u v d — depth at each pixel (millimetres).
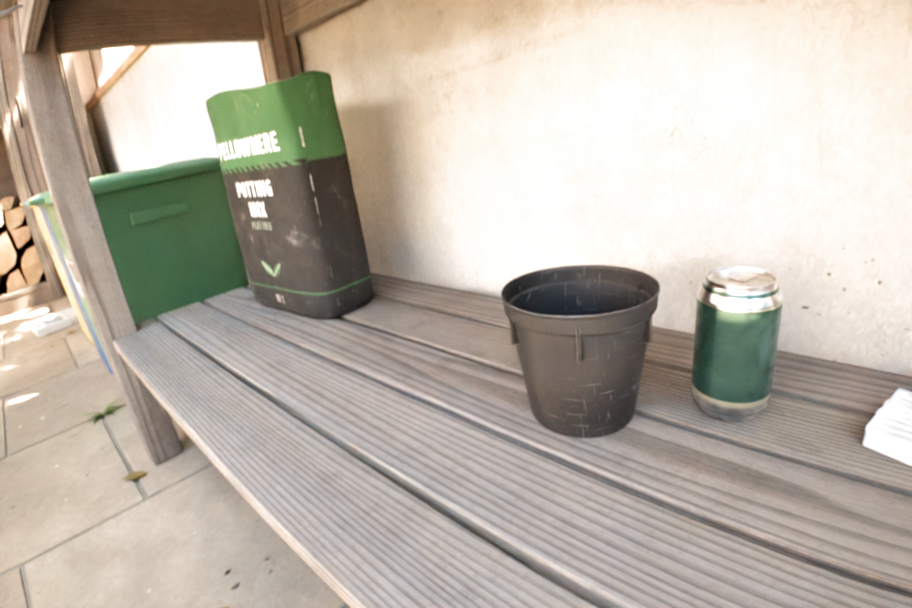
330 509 359
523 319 373
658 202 570
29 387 1282
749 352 362
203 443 463
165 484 815
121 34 728
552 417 406
